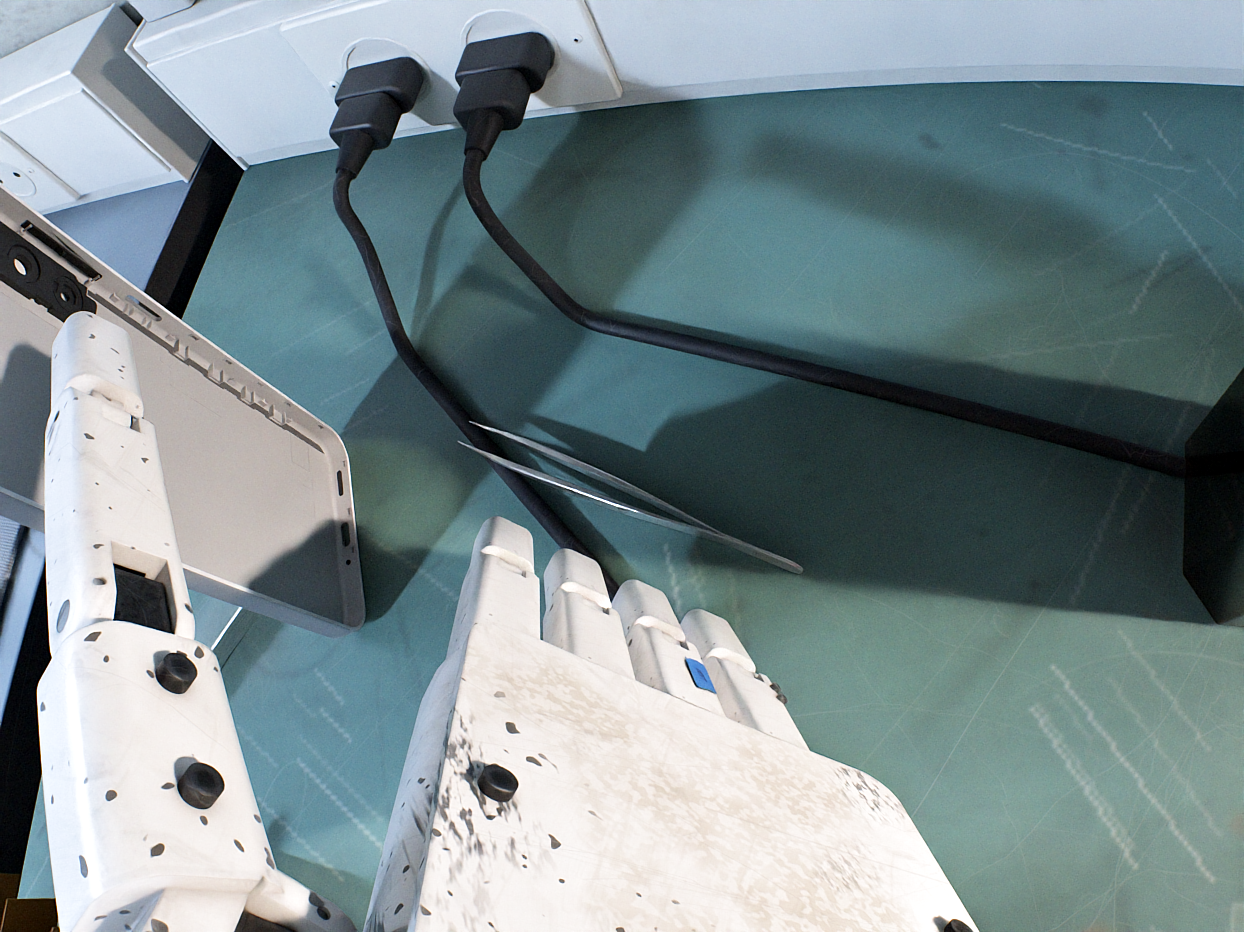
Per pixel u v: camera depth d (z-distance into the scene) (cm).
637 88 30.6
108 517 9.2
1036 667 20.2
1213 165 23.7
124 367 12.9
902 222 26.4
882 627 21.9
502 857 7.6
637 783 10.0
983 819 19.2
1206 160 23.8
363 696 25.8
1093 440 21.3
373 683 25.9
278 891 6.7
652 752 10.9
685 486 25.2
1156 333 22.4
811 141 28.8
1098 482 21.4
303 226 35.6
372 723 25.4
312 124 35.0
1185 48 23.3
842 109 29.0
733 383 26.0
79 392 11.2
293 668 27.0
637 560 24.8
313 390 31.5
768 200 28.3
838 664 21.9
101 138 37.0
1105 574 20.5
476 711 9.8
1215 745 18.0
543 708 10.6
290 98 33.4
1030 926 17.9
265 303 34.4
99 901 5.5
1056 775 19.1
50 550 9.2
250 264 35.9
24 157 38.4
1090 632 20.1
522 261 28.2
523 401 28.2
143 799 6.2
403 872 7.9
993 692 20.3
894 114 28.2
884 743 20.7
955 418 23.4
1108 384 22.3
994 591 21.3
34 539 34.0
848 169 27.9
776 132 29.4
